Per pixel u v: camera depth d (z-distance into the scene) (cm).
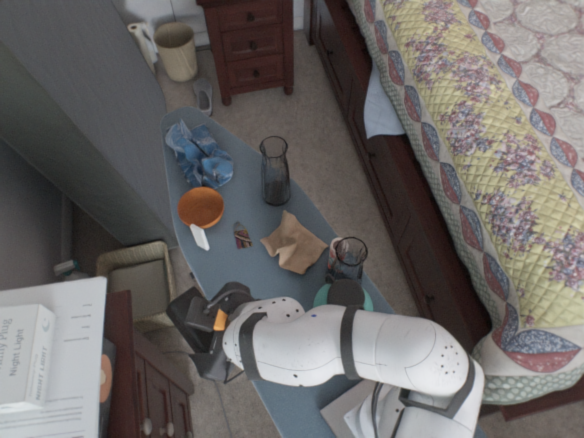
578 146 128.1
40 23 122.3
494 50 147.5
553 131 131.1
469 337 138.7
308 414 96.9
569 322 110.0
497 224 124.8
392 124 178.9
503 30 152.6
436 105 145.9
